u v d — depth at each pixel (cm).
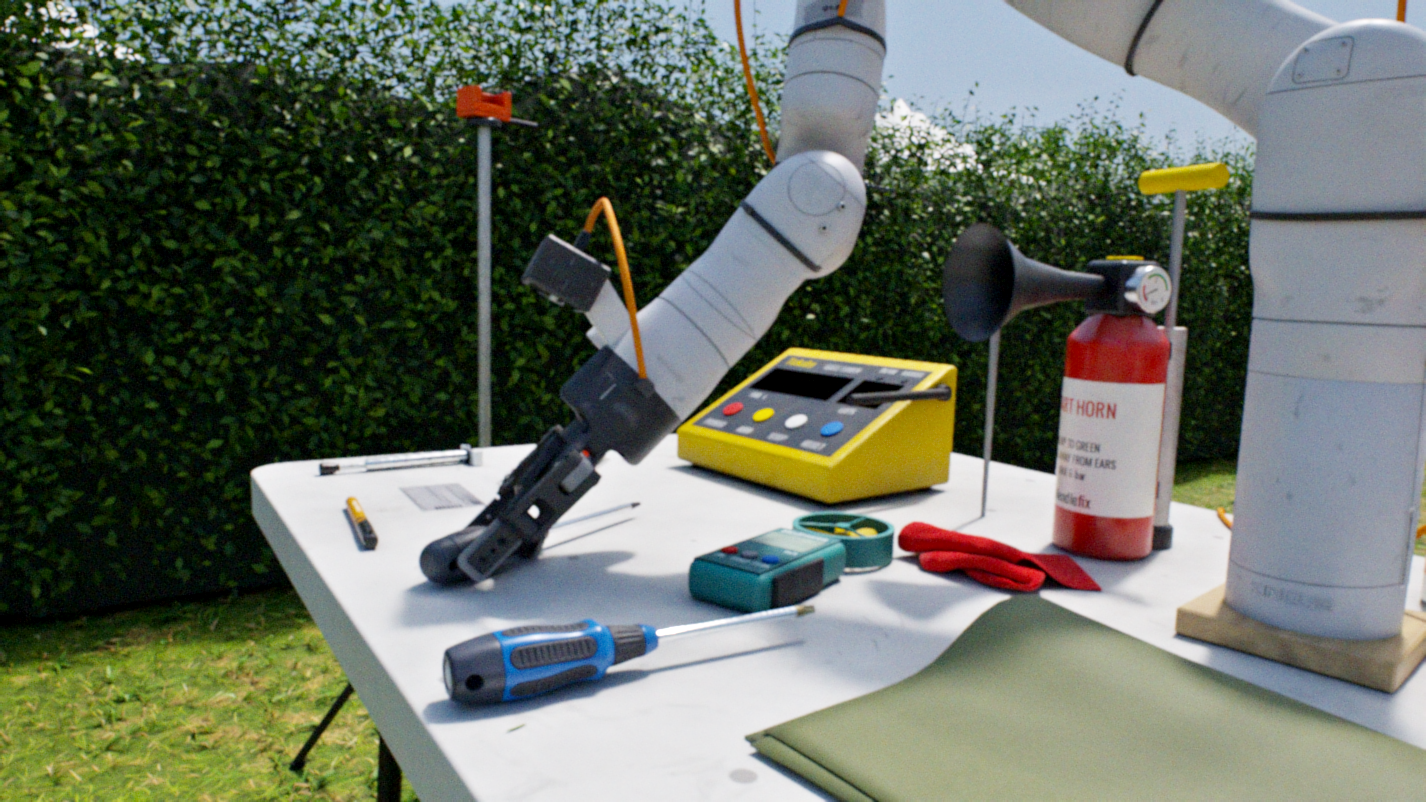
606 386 60.6
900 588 62.3
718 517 80.0
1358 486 48.9
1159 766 37.1
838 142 66.5
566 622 54.4
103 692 204.1
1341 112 47.5
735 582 56.5
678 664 48.9
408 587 59.7
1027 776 37.2
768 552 60.3
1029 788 36.2
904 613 57.5
